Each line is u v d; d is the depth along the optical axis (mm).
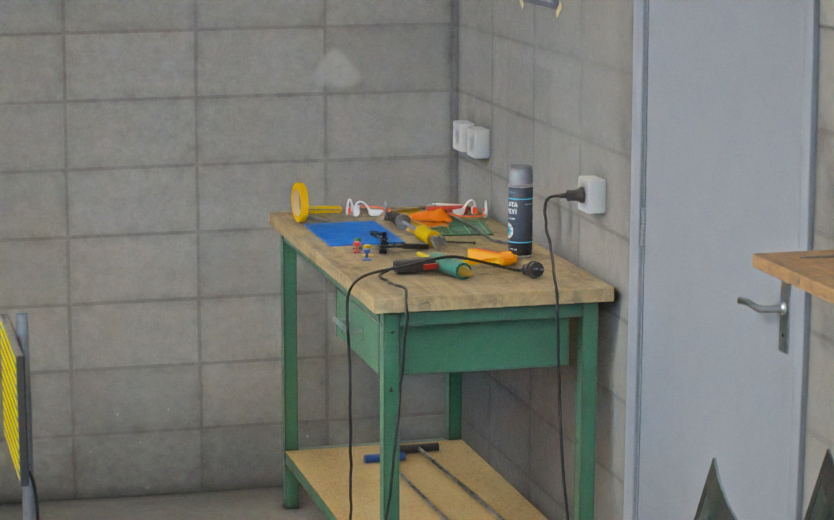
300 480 6400
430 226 6240
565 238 5850
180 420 6750
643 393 5338
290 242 6378
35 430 6643
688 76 4961
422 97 6754
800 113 4391
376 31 6681
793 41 4404
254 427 6813
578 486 5553
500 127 6369
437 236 5918
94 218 6571
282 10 6597
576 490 5570
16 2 6395
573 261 5795
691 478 5056
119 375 6677
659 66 5132
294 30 6617
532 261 5540
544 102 5967
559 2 5797
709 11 4821
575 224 5766
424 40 6723
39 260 6552
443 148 6801
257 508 6640
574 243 5781
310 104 6671
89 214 6565
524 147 6158
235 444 6808
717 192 4831
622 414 5483
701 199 4923
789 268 3858
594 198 5519
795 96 4410
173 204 6623
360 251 5880
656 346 5239
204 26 6547
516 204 5785
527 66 6096
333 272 5708
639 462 5390
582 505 5556
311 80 6659
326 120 6693
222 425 6787
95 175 6548
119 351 6664
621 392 5483
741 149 4690
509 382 6399
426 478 6317
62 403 6649
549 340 5498
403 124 6755
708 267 4902
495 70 6389
